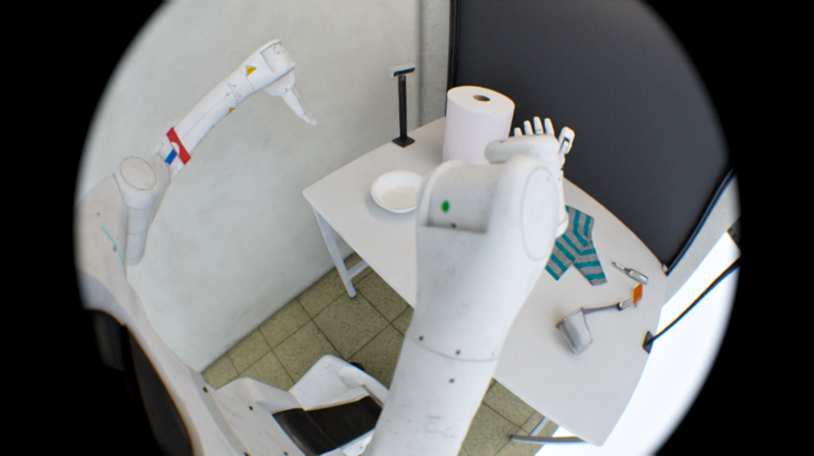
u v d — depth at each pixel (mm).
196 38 306
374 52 855
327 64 759
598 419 321
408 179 778
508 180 152
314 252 1303
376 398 804
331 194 786
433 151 916
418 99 1201
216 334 1008
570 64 551
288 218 1056
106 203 67
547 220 174
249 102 640
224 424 119
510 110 624
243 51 497
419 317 191
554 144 198
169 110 400
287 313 1312
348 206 753
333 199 773
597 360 436
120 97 163
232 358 1099
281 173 907
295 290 1348
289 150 876
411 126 1289
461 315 166
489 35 698
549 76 646
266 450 147
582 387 401
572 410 368
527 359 472
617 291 546
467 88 712
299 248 1205
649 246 617
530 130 403
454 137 715
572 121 685
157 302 621
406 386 175
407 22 839
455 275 171
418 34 922
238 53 488
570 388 408
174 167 314
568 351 468
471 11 662
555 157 205
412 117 1253
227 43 427
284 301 1323
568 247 633
